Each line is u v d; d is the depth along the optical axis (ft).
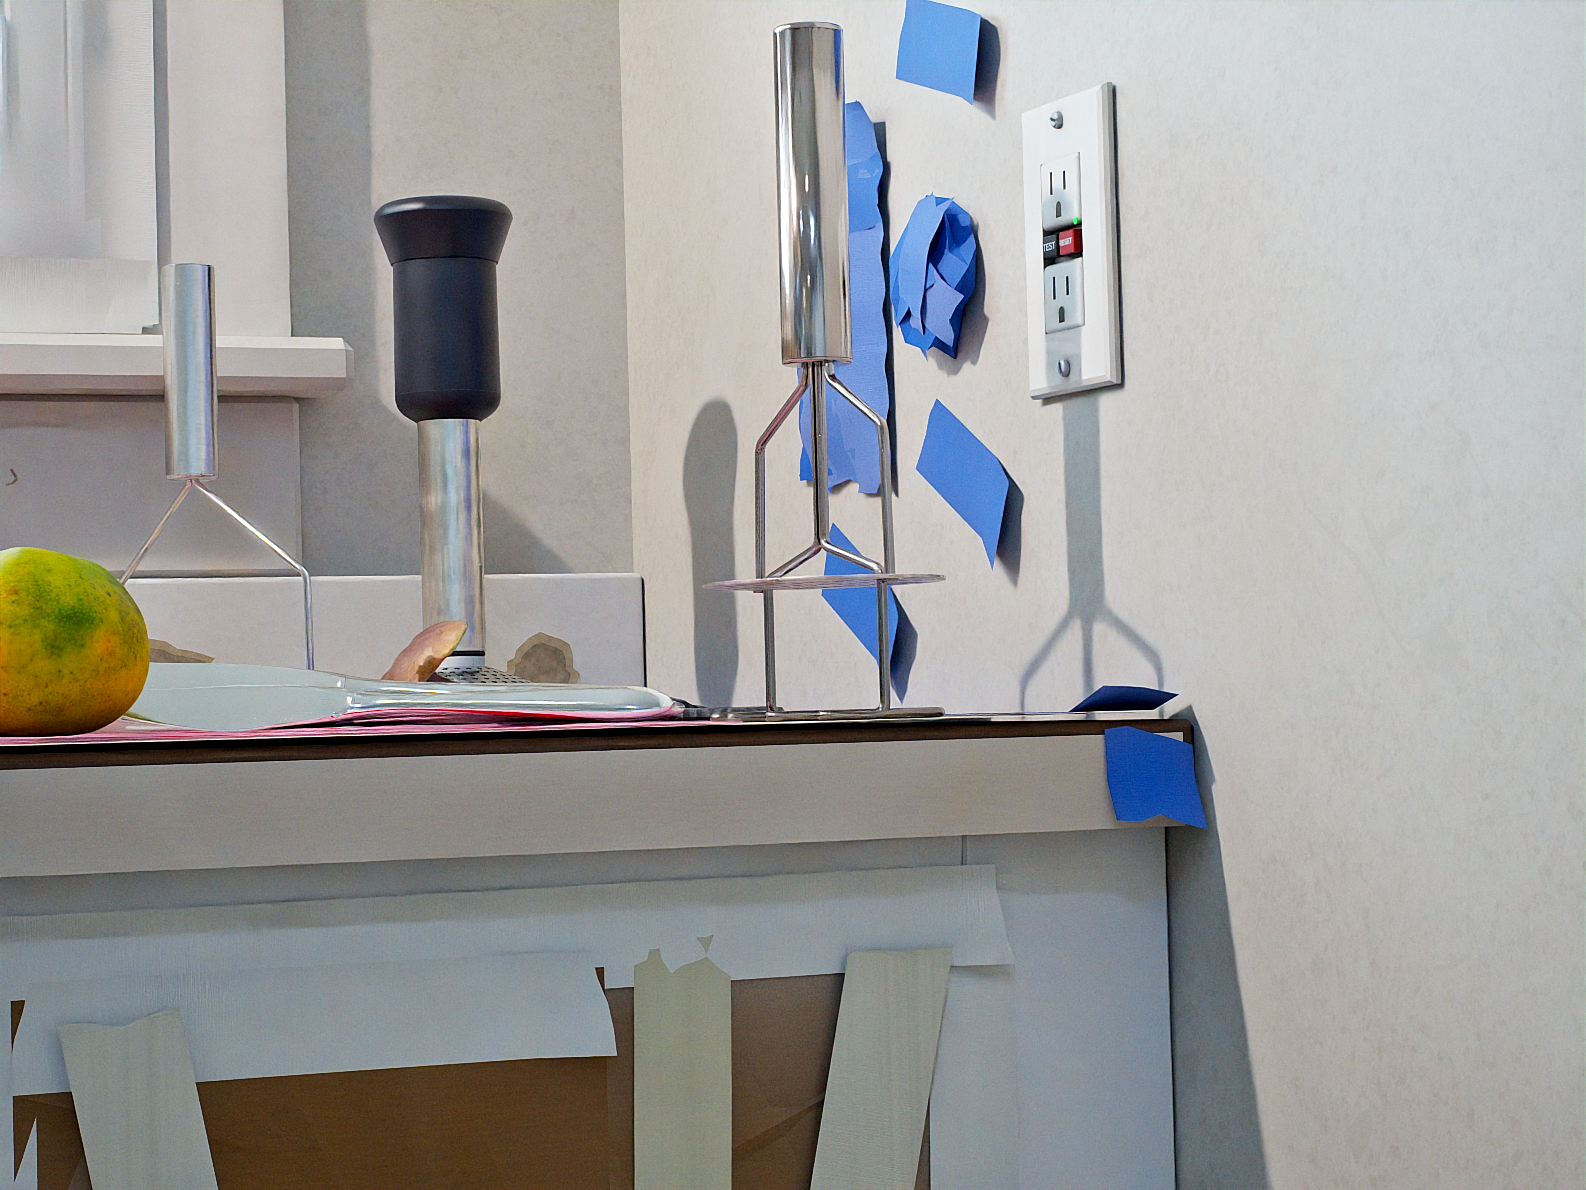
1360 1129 3.919
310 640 5.114
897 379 5.026
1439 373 3.755
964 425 4.826
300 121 5.835
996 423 4.735
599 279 6.028
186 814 3.755
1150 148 4.333
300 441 5.814
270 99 5.753
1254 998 4.128
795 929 4.104
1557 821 3.569
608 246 6.036
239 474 5.719
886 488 4.255
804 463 5.309
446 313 5.339
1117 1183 4.263
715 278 5.665
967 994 4.185
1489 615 3.675
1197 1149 4.257
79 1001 3.778
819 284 4.382
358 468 5.850
